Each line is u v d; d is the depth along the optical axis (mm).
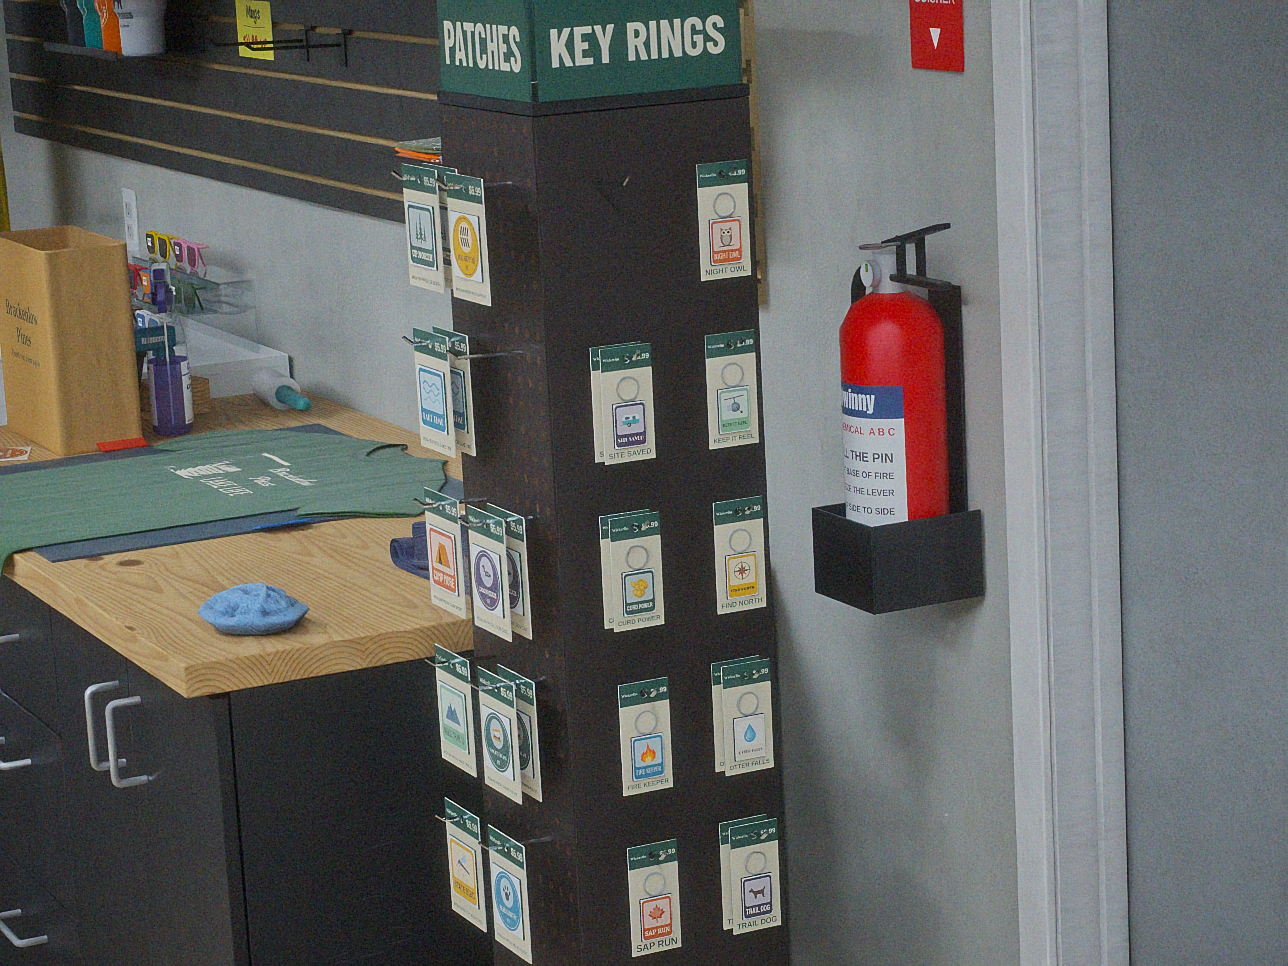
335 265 5005
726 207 3215
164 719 3706
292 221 5153
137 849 3882
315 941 3629
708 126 3248
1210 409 3123
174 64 5519
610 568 3246
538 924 3429
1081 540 3285
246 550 4053
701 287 3274
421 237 3321
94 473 4553
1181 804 3259
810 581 3741
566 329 3214
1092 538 3284
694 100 3237
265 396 5020
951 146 3334
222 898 3597
